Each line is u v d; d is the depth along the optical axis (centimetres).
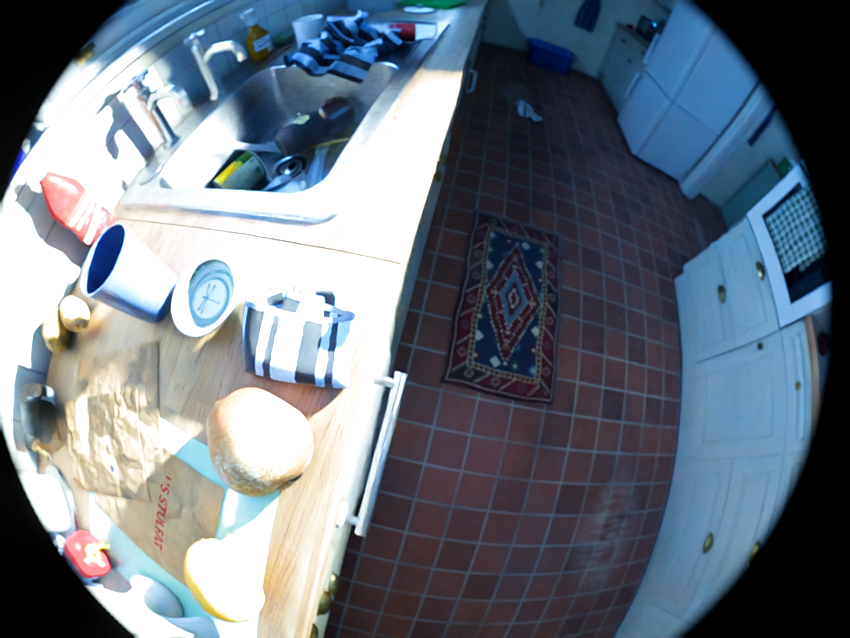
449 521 96.6
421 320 124.7
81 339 26.3
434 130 38.9
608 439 106.7
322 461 23.9
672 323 126.7
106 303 19.6
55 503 13.3
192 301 27.9
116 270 18.4
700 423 87.9
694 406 100.0
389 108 40.4
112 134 27.9
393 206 33.4
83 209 24.9
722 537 44.4
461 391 114.9
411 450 106.6
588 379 116.5
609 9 141.3
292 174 57.5
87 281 18.6
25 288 17.7
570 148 171.4
